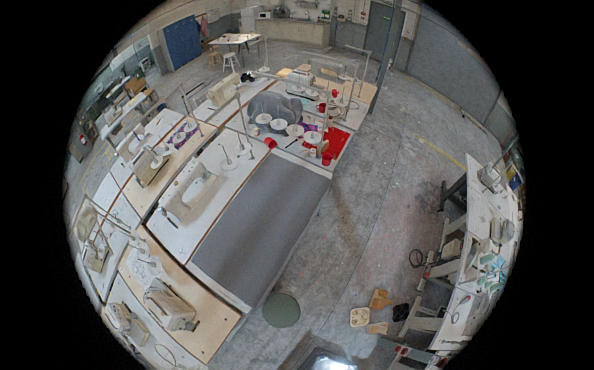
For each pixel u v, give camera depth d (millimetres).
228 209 1380
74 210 2059
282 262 1205
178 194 1214
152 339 824
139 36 503
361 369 1287
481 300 826
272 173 1527
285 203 1406
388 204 2244
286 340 1525
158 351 774
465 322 806
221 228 1310
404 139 2796
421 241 1998
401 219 2146
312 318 1646
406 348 921
